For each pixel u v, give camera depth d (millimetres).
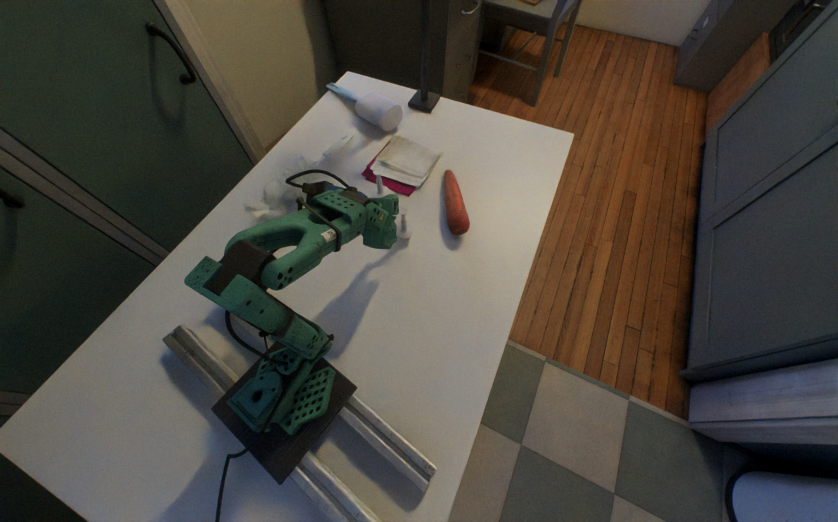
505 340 487
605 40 2283
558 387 1150
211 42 1076
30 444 424
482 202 619
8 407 582
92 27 490
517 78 2069
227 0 1070
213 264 230
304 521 382
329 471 397
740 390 954
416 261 556
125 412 442
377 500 392
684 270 1377
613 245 1442
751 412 893
